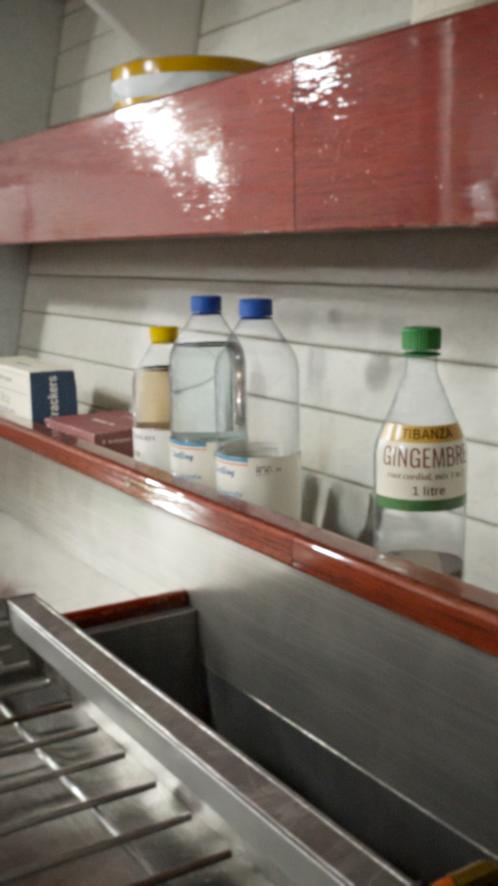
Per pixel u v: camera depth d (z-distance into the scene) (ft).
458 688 2.319
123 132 3.441
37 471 4.535
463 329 3.385
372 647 2.579
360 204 2.422
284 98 2.634
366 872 1.590
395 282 3.695
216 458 3.576
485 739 2.261
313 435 4.035
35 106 6.716
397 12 3.806
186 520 3.332
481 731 2.269
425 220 2.239
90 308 5.940
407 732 2.496
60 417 4.843
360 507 3.755
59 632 2.627
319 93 2.507
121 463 3.775
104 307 5.778
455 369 3.403
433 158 2.195
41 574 4.032
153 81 3.671
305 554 2.755
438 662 2.369
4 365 5.297
